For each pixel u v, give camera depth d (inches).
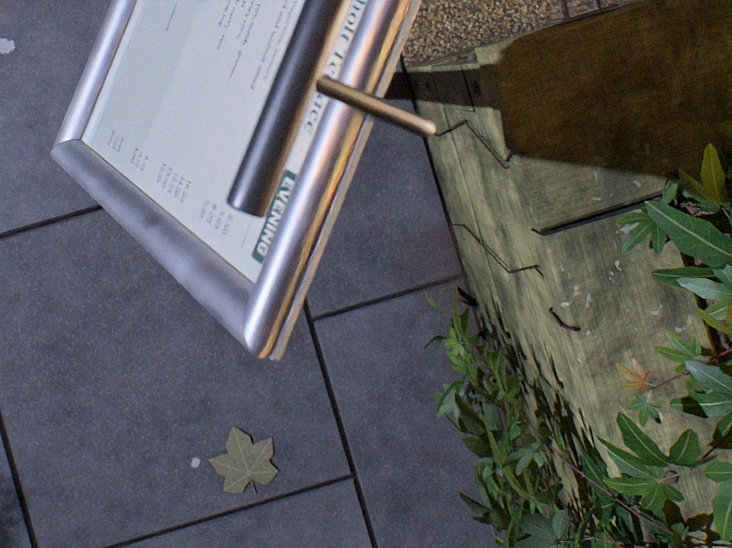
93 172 23.27
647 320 38.25
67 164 24.77
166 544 63.47
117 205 21.29
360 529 63.53
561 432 49.79
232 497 63.58
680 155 38.43
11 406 63.77
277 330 15.45
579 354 38.38
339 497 63.60
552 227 38.52
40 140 64.34
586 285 38.31
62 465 63.64
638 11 38.64
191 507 63.56
